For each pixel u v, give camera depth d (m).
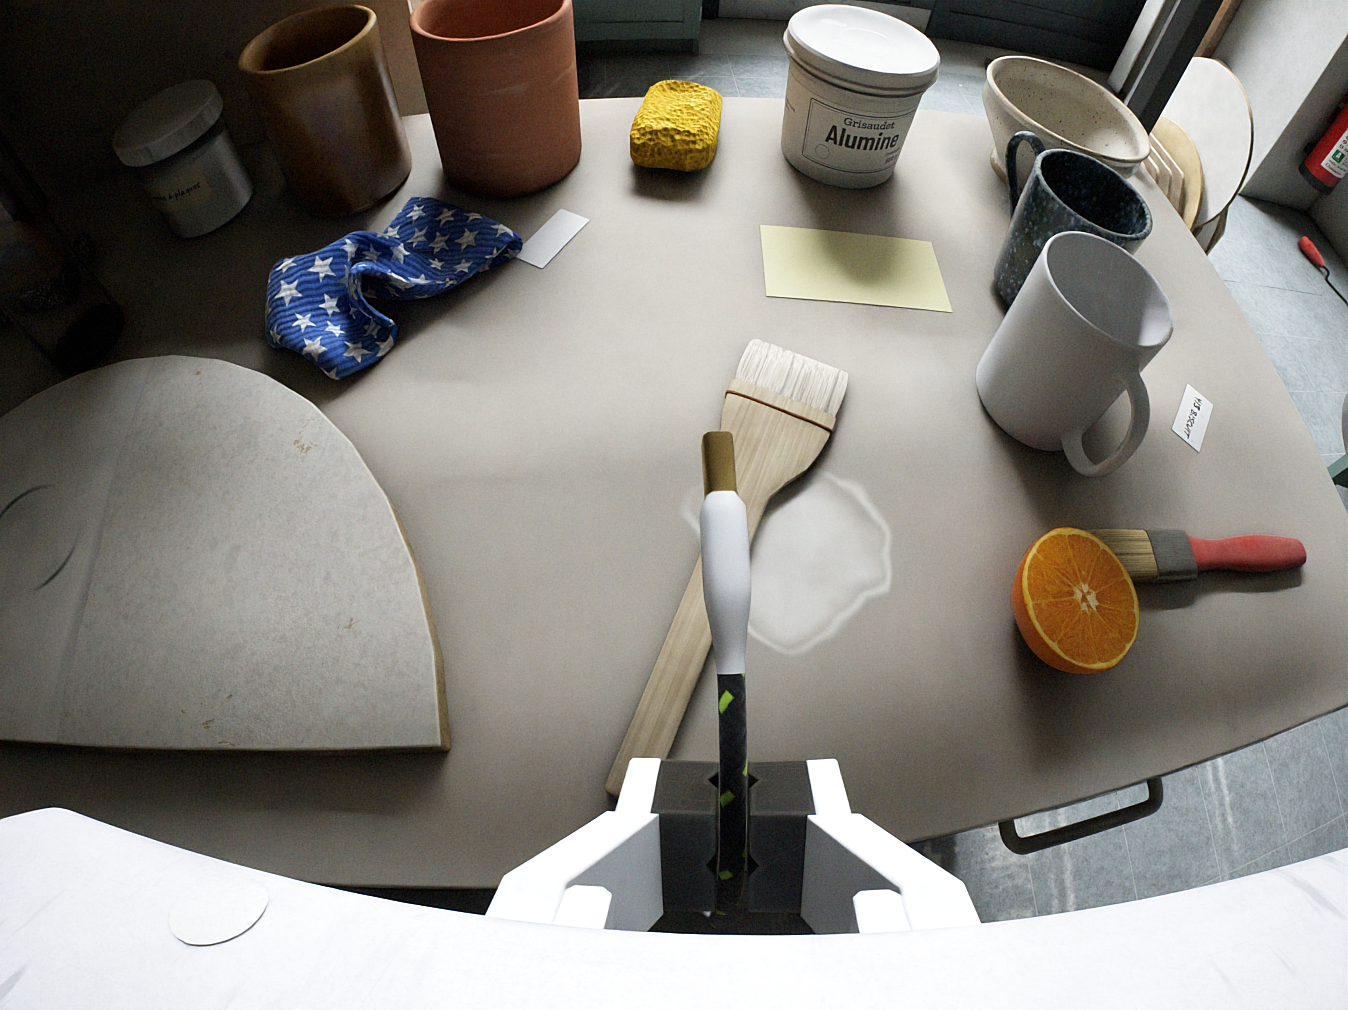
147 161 0.346
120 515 0.293
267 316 0.344
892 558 0.324
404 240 0.405
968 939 0.050
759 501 0.326
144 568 0.281
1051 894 0.927
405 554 0.295
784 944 0.052
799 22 0.397
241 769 0.257
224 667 0.263
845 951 0.050
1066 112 0.484
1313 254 1.828
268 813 0.249
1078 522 0.339
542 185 0.438
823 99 0.403
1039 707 0.290
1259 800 0.989
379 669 0.269
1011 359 0.335
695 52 2.028
